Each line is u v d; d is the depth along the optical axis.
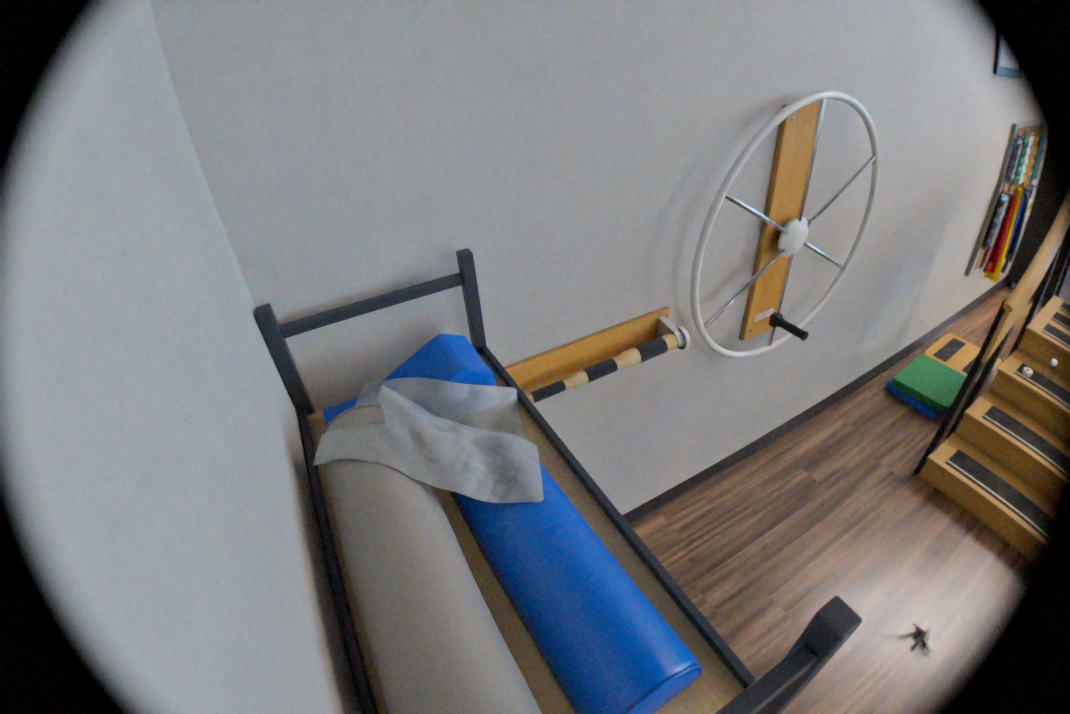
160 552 0.250
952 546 1.839
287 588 0.470
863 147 1.631
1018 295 1.566
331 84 0.808
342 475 0.700
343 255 0.966
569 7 0.932
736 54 1.178
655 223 1.327
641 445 1.848
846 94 1.331
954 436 2.149
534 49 0.944
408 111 0.892
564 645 0.555
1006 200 2.509
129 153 0.409
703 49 1.126
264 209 0.854
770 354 1.992
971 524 1.906
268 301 0.937
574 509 0.724
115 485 0.229
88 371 0.239
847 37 1.334
